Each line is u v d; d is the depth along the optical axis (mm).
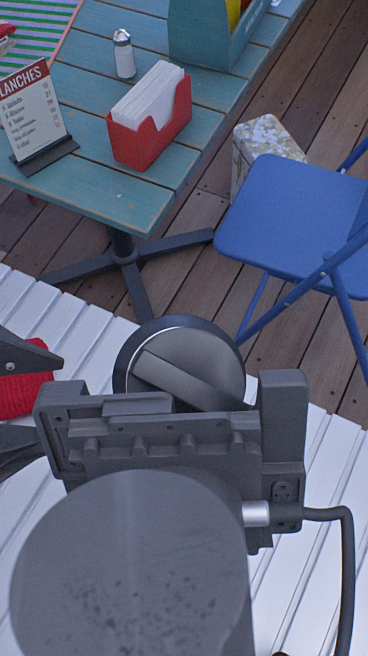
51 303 867
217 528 139
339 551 675
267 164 1321
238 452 230
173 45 1065
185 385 304
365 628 636
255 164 1323
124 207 927
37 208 1906
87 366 809
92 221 1867
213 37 1014
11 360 353
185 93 953
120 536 140
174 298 1709
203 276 1741
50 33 1151
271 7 1158
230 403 306
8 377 767
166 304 1700
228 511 142
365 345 1602
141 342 365
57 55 1121
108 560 136
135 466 237
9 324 849
